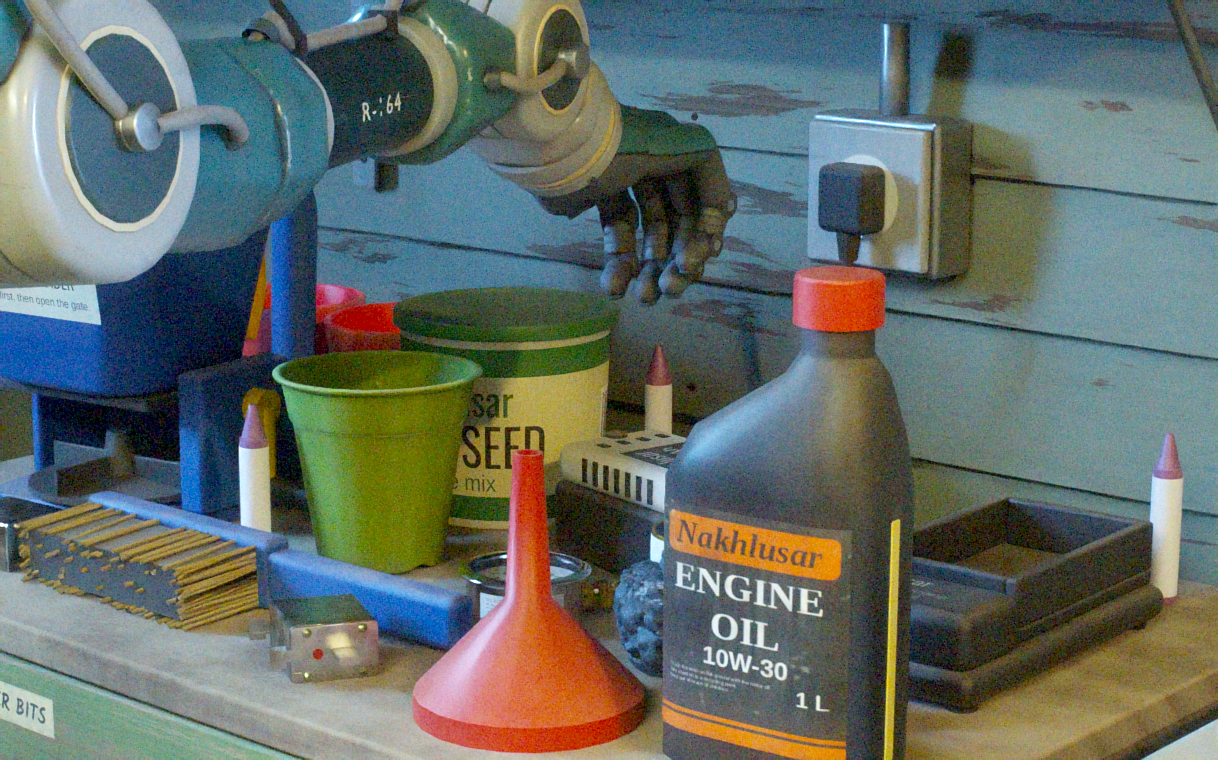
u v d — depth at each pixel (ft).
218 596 4.559
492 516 5.158
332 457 4.785
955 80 5.084
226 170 2.871
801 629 3.651
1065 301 4.976
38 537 4.762
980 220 5.098
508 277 5.980
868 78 5.220
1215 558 4.856
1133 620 4.440
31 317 5.072
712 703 3.766
